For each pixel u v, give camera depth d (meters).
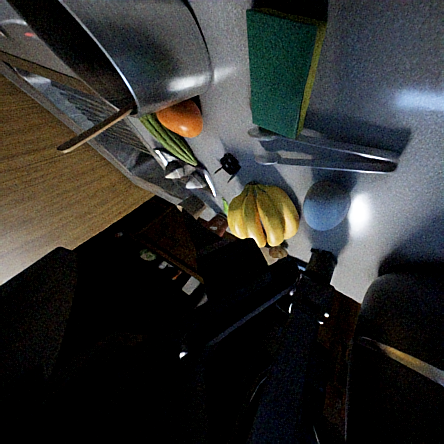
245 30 0.149
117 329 4.130
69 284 0.103
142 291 5.687
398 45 0.115
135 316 5.178
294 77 0.133
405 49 0.115
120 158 0.673
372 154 0.155
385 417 0.171
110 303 5.102
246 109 0.203
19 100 0.552
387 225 0.228
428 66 0.115
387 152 0.156
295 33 0.116
